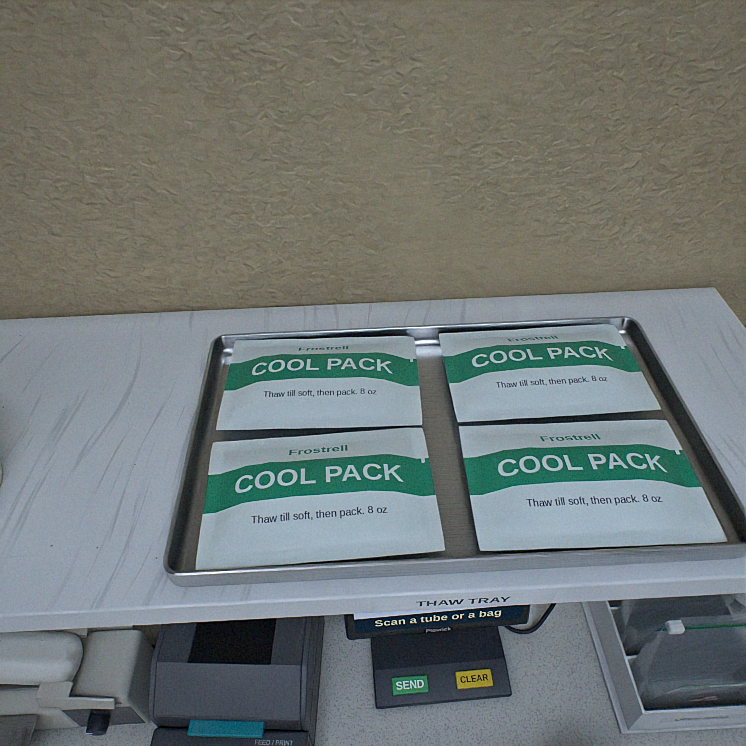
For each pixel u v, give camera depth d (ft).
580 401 1.553
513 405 1.548
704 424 1.563
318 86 1.498
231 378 1.652
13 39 1.397
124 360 1.792
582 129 1.603
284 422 1.531
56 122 1.532
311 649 2.471
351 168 1.651
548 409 1.542
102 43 1.410
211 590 1.270
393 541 1.282
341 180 1.675
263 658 2.834
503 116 1.570
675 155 1.666
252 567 1.230
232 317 1.926
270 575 1.238
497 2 1.387
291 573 1.235
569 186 1.717
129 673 2.519
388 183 1.687
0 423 1.623
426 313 1.917
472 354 1.668
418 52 1.454
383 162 1.643
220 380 1.703
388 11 1.390
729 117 1.598
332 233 1.790
